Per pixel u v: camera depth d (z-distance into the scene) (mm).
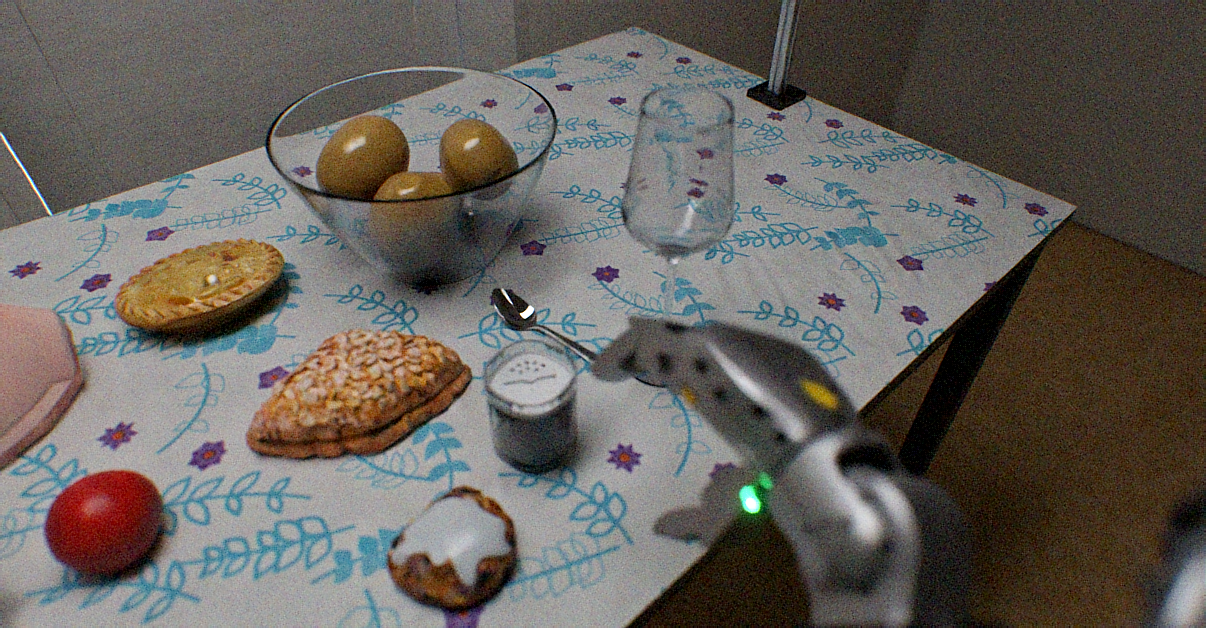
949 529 268
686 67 1081
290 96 1261
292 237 739
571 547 485
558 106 974
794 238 757
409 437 551
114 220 754
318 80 1280
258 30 1170
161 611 445
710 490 357
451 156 652
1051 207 815
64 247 717
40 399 538
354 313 654
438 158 683
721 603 1306
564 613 450
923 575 255
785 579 1343
